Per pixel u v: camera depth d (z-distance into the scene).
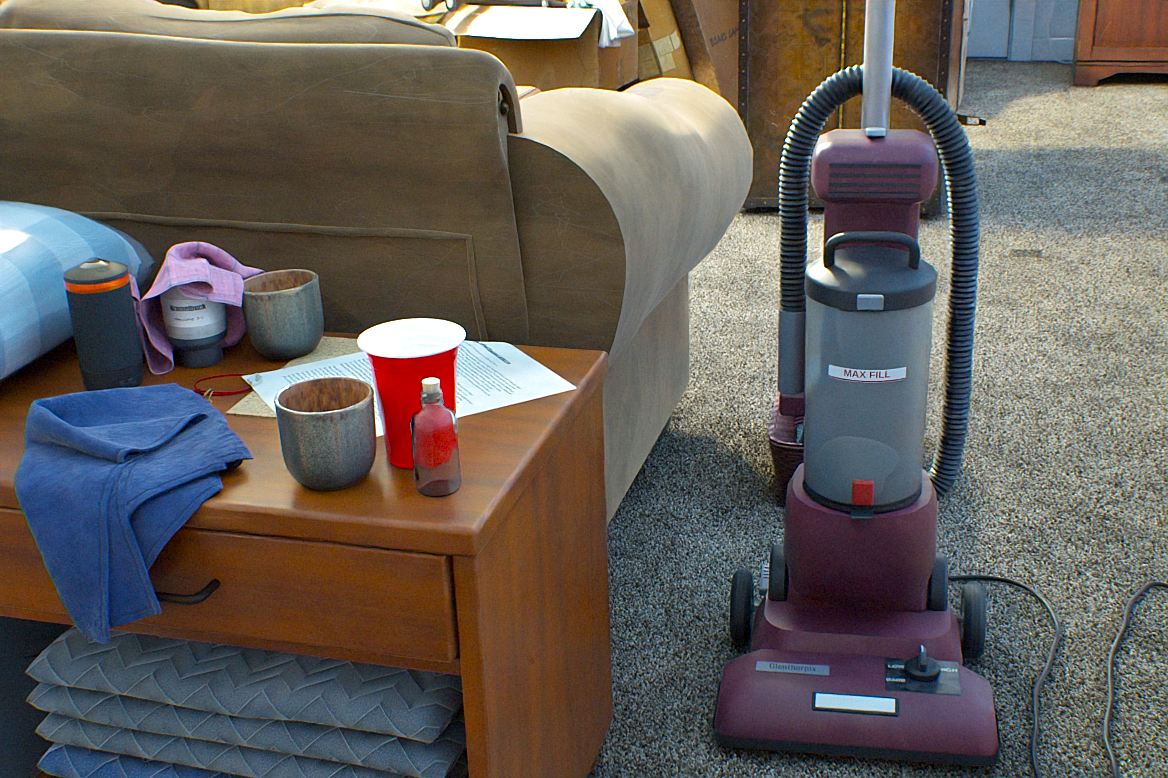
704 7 4.696
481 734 1.311
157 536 1.279
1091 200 3.959
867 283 1.625
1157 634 2.005
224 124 1.670
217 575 1.312
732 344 3.056
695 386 2.855
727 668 1.829
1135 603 2.078
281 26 1.766
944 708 1.728
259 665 1.443
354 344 1.620
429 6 4.226
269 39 1.751
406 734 1.347
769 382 2.860
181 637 1.369
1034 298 3.258
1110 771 1.728
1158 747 1.771
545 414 1.430
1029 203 3.953
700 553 2.244
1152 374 2.833
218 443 1.336
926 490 1.777
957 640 1.856
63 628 1.648
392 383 1.286
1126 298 3.237
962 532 2.280
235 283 1.553
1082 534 2.257
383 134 1.622
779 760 1.765
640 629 2.045
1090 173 4.215
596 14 4.172
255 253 1.776
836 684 1.767
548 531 1.443
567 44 4.242
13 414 1.475
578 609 1.573
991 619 2.044
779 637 1.847
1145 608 2.058
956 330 1.808
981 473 2.464
